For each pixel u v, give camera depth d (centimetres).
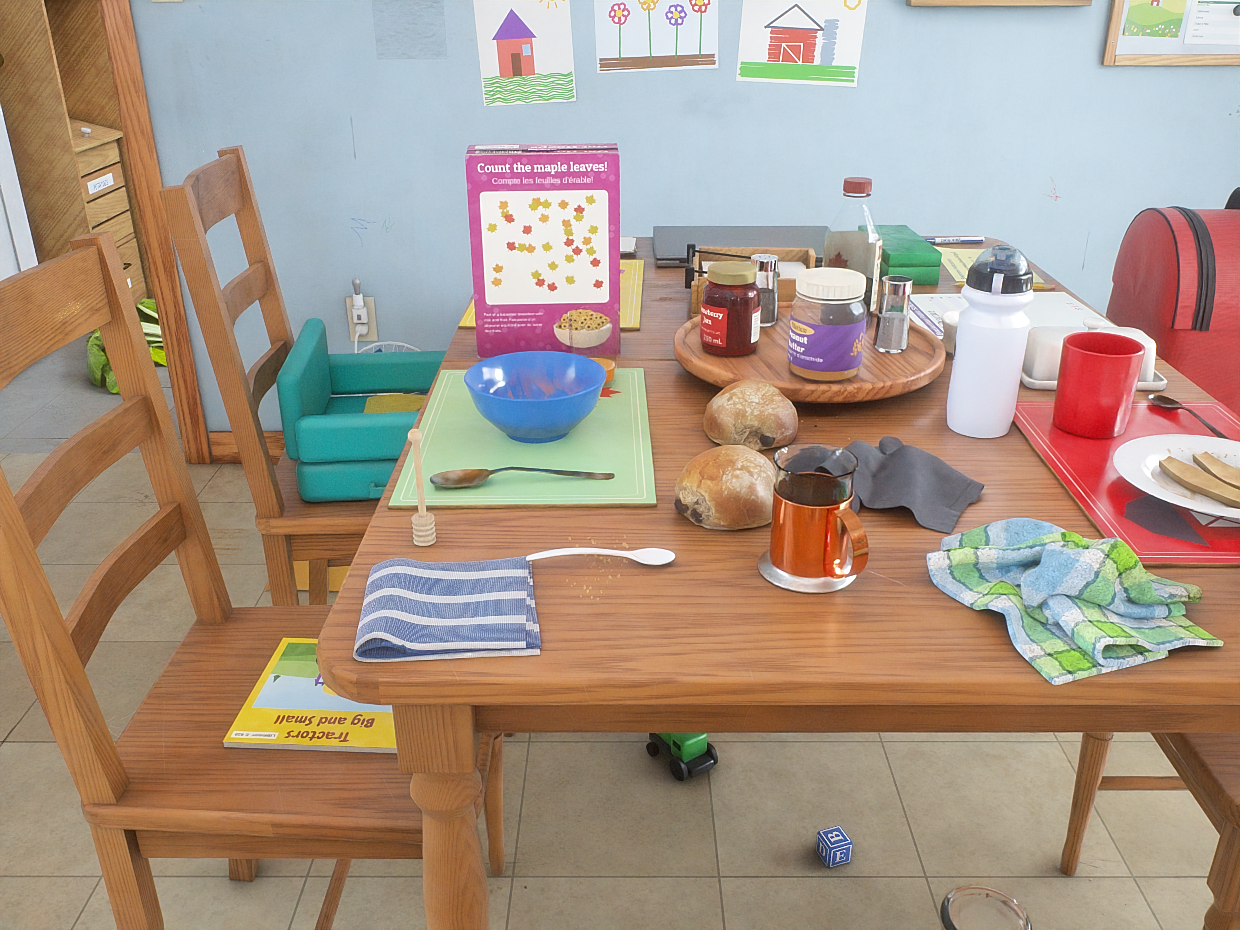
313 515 168.2
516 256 139.0
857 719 90.8
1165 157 258.5
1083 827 156.3
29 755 185.9
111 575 119.9
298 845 114.6
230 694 127.4
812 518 88.7
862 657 82.5
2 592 100.2
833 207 263.9
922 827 169.7
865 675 80.5
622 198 263.2
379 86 252.5
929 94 252.7
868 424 123.4
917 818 171.4
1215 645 82.9
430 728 88.7
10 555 98.6
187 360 279.8
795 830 169.2
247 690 128.1
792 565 91.1
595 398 116.3
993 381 116.5
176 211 146.7
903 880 160.0
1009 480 110.1
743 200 263.3
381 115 255.3
